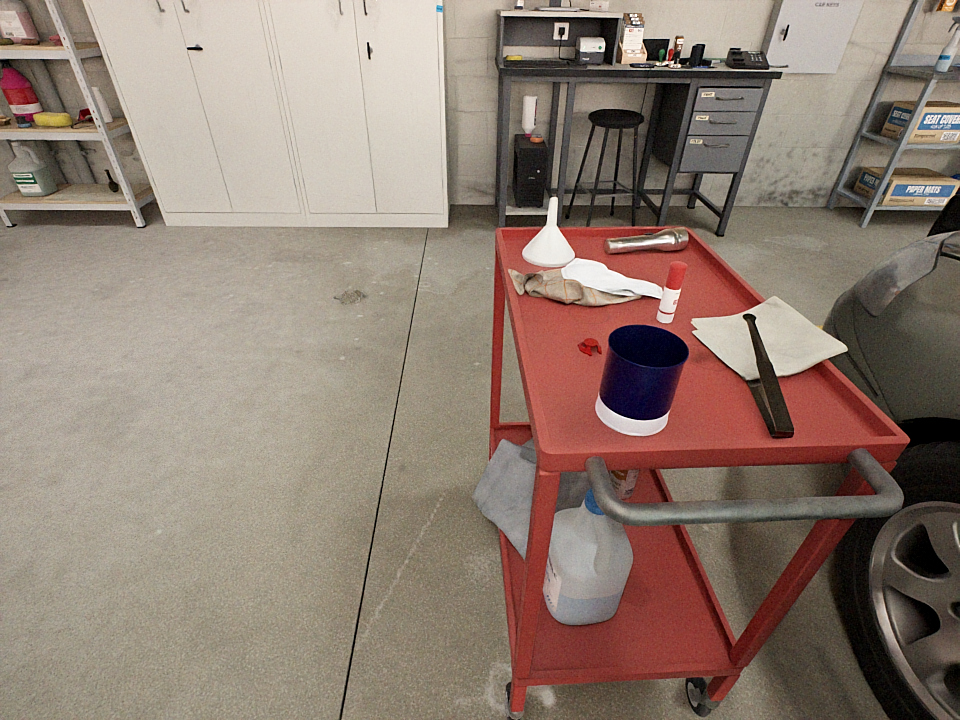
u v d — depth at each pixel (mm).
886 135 3253
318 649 1159
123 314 2355
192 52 2692
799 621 1225
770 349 730
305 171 3068
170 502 1489
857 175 3587
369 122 2911
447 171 3201
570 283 835
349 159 3031
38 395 1876
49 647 1156
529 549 653
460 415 1814
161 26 2622
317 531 1414
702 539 1408
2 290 2530
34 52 2649
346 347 2156
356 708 1064
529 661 835
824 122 3375
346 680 1111
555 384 670
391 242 3082
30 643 1162
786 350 719
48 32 3007
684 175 3567
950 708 943
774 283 2695
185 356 2089
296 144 2979
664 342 600
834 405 642
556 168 3524
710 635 959
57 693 1080
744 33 3068
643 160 3440
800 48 3039
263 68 2742
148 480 1555
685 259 998
